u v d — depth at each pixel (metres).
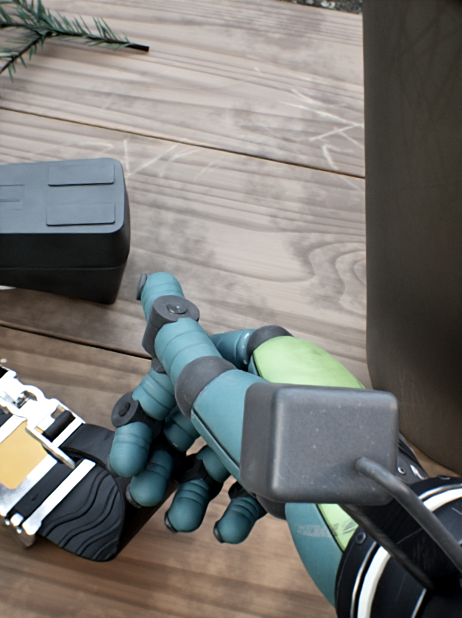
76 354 0.626
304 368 0.359
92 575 0.539
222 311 0.650
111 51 0.804
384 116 0.429
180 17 0.833
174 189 0.714
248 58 0.804
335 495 0.213
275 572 0.544
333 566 0.311
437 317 0.485
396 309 0.514
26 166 0.628
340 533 0.310
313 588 0.539
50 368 0.619
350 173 0.730
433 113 0.393
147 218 0.696
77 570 0.541
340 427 0.213
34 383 0.612
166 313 0.388
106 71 0.789
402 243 0.471
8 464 0.552
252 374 0.363
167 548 0.550
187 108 0.766
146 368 0.621
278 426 0.210
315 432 0.212
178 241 0.685
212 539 0.554
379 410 0.215
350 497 0.214
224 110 0.765
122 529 0.479
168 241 0.684
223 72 0.792
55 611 0.526
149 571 0.542
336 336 0.641
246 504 0.422
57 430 0.502
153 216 0.698
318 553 0.315
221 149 0.742
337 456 0.213
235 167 0.729
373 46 0.414
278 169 0.729
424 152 0.413
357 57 0.809
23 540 0.538
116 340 0.633
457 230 0.431
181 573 0.542
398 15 0.378
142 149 0.737
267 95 0.777
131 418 0.409
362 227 0.698
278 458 0.210
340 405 0.213
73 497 0.543
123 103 0.767
